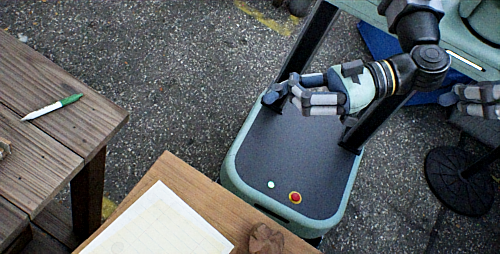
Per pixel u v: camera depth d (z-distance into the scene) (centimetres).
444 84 242.1
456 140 244.6
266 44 243.6
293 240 97.5
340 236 193.5
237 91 220.5
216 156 197.7
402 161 225.9
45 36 206.4
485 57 105.1
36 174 84.4
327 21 147.4
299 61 163.9
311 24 150.6
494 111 57.5
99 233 86.6
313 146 182.1
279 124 183.3
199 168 192.2
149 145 191.4
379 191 212.0
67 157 87.9
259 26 249.6
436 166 226.1
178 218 92.5
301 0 252.9
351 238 194.5
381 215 205.1
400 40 78.2
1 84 92.3
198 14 241.4
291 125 184.7
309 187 171.1
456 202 217.6
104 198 173.8
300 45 158.6
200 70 221.1
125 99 200.3
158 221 91.0
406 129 238.6
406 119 242.6
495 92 56.7
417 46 73.2
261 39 244.6
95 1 226.1
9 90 92.0
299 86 71.0
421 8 76.9
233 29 242.7
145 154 188.6
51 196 84.6
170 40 226.1
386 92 71.5
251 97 221.0
